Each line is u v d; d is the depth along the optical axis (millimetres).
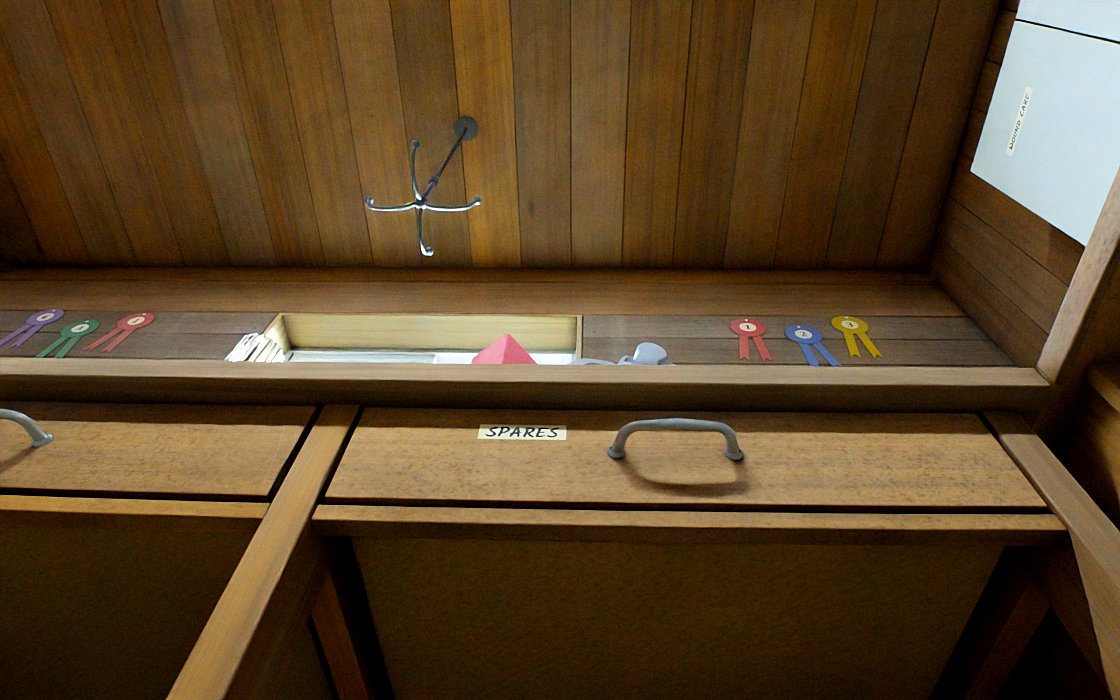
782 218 2324
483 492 687
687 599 766
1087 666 760
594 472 710
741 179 2257
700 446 744
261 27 2058
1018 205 1871
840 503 667
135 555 763
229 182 2324
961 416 781
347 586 781
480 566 748
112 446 752
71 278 2434
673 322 2111
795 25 2005
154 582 787
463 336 2200
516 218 2358
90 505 680
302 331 2212
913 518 654
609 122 2175
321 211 2369
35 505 680
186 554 758
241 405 817
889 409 796
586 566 742
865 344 1981
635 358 1399
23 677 911
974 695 810
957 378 787
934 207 2283
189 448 749
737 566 734
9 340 2062
